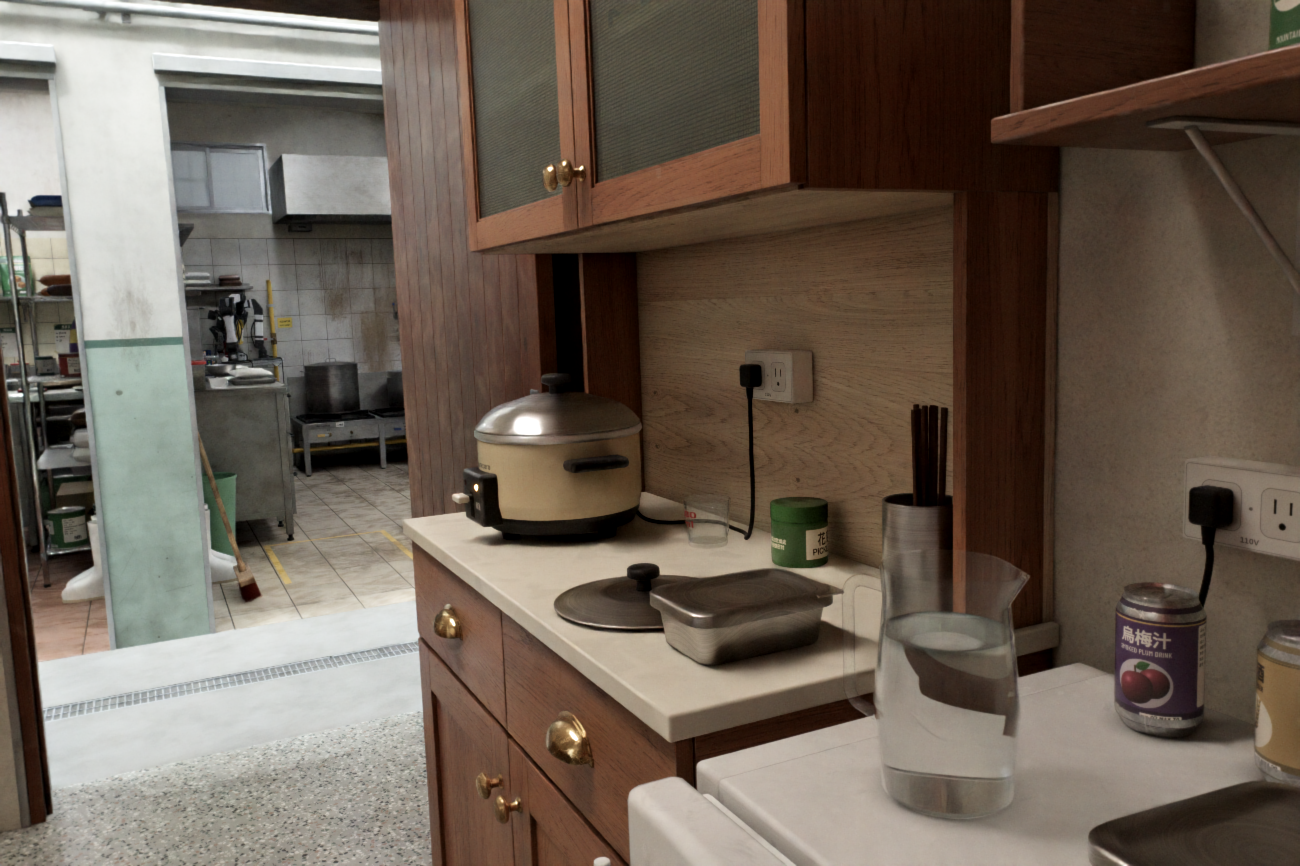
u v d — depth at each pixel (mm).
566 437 1443
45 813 2524
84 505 5087
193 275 7669
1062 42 811
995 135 799
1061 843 678
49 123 7397
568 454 1450
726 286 1568
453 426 2452
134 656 3730
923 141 933
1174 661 815
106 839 2418
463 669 1488
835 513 1368
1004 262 992
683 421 1733
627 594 1160
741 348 1545
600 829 1052
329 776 2695
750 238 1496
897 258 1213
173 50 3718
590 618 1107
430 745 1724
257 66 3782
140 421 3782
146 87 3690
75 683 3475
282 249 8172
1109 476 995
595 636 1071
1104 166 970
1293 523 806
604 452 1472
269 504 5500
